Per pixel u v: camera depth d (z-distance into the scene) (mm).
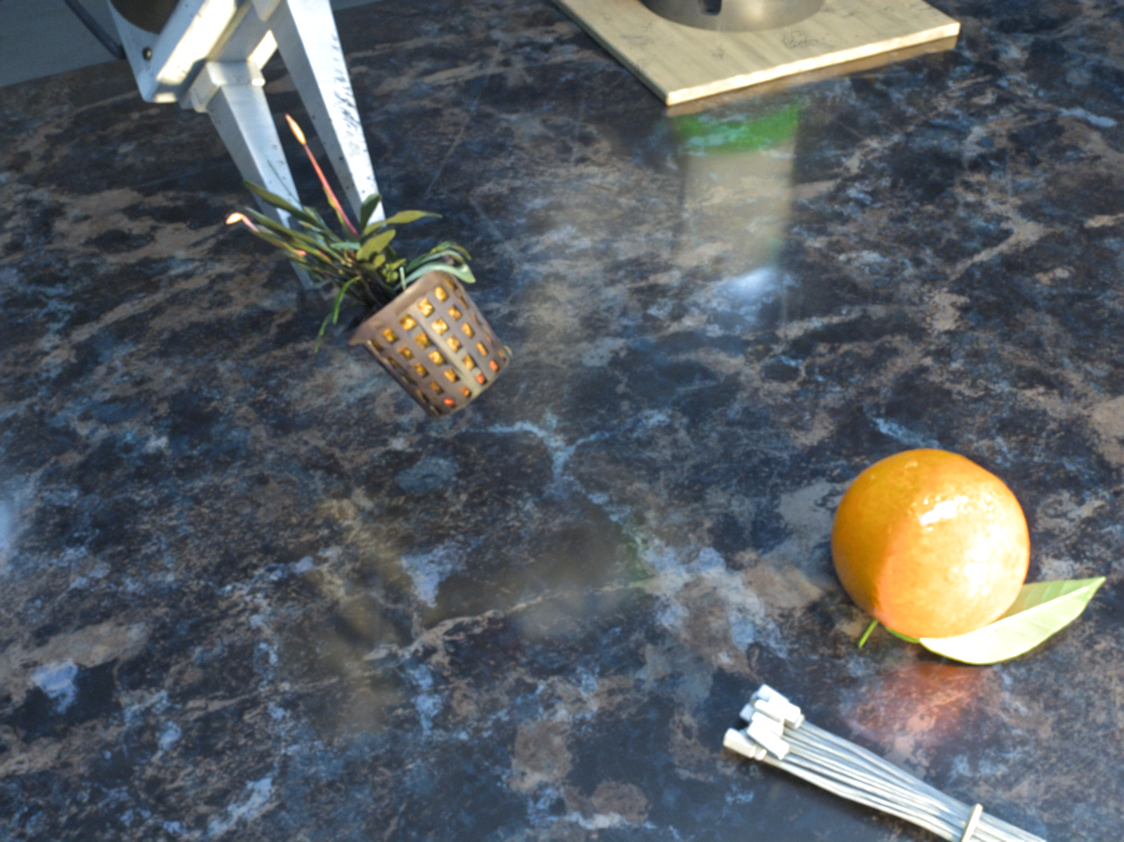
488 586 509
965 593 432
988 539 431
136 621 499
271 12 455
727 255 684
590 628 491
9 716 465
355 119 456
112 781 443
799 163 757
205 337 641
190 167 774
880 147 770
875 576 443
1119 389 591
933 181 738
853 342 623
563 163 764
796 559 515
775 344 623
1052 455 558
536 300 657
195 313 657
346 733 457
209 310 658
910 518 436
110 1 482
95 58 2770
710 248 689
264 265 689
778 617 492
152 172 771
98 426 590
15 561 525
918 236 694
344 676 476
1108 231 694
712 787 436
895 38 867
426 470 561
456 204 731
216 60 496
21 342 642
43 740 456
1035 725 450
